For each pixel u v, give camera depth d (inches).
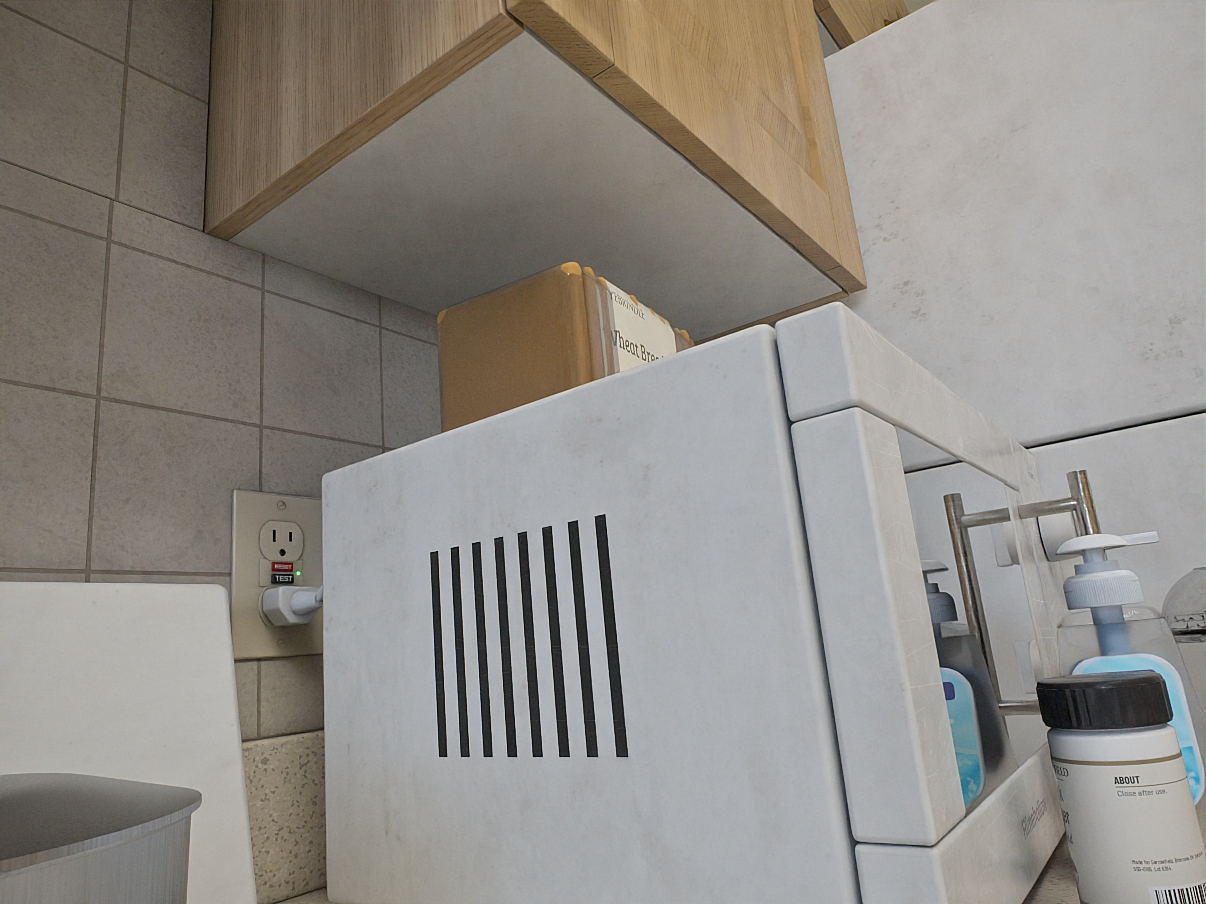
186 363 21.21
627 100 18.83
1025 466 23.31
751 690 11.98
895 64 32.14
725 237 25.65
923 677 11.23
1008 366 28.05
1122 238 26.42
